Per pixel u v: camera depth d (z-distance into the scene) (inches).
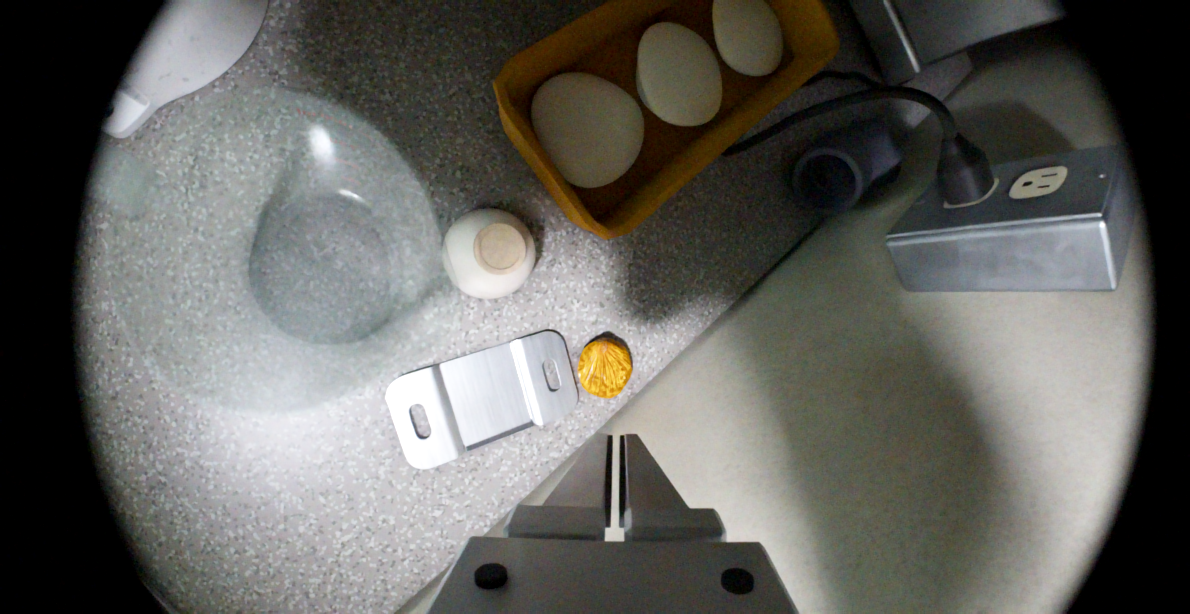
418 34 12.07
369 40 11.56
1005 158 14.16
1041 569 4.99
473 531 13.03
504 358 13.22
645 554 3.67
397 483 12.16
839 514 7.68
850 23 19.19
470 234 11.31
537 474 13.79
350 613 11.63
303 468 11.19
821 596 6.65
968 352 8.82
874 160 15.97
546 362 13.83
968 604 5.29
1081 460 5.71
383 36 11.70
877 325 11.34
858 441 8.75
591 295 14.38
